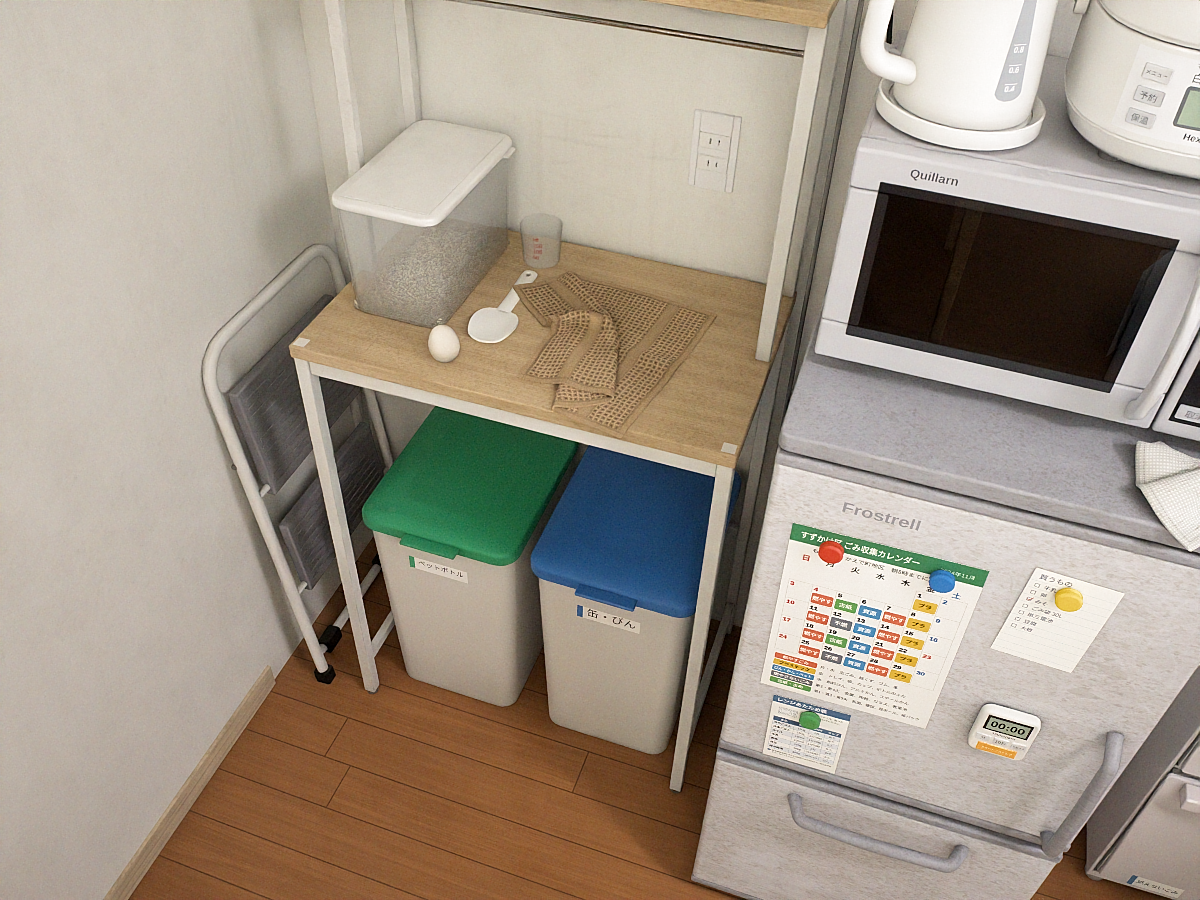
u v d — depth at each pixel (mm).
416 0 1525
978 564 1079
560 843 1831
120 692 1584
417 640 1966
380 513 1744
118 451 1447
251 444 1713
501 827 1850
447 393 1425
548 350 1474
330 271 1863
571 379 1412
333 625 2124
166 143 1387
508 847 1822
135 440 1477
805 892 1638
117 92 1278
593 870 1797
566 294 1573
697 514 1761
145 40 1301
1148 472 1010
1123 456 1044
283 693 2040
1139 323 966
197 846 1800
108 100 1267
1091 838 1804
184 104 1401
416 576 1821
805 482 1085
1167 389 1001
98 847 1622
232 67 1479
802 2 1150
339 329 1501
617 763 1953
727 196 1567
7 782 1386
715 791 1531
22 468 1280
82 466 1384
